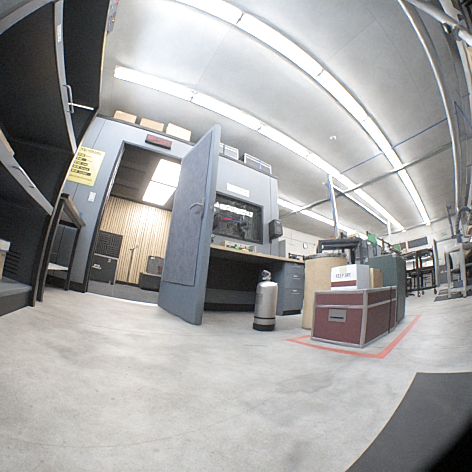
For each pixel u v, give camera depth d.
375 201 4.607
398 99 1.740
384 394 0.256
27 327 0.561
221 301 2.576
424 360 0.315
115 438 0.199
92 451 0.146
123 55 2.068
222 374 0.588
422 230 5.547
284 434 0.234
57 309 0.993
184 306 1.645
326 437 0.187
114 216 5.206
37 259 0.927
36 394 0.232
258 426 0.277
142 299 2.598
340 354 0.685
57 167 1.128
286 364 0.667
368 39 1.225
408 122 1.989
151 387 0.439
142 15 1.540
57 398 0.255
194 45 1.926
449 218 1.524
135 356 0.655
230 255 2.419
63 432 0.163
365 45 1.314
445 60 0.748
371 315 0.780
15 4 0.203
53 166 1.117
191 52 2.025
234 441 0.230
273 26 1.528
